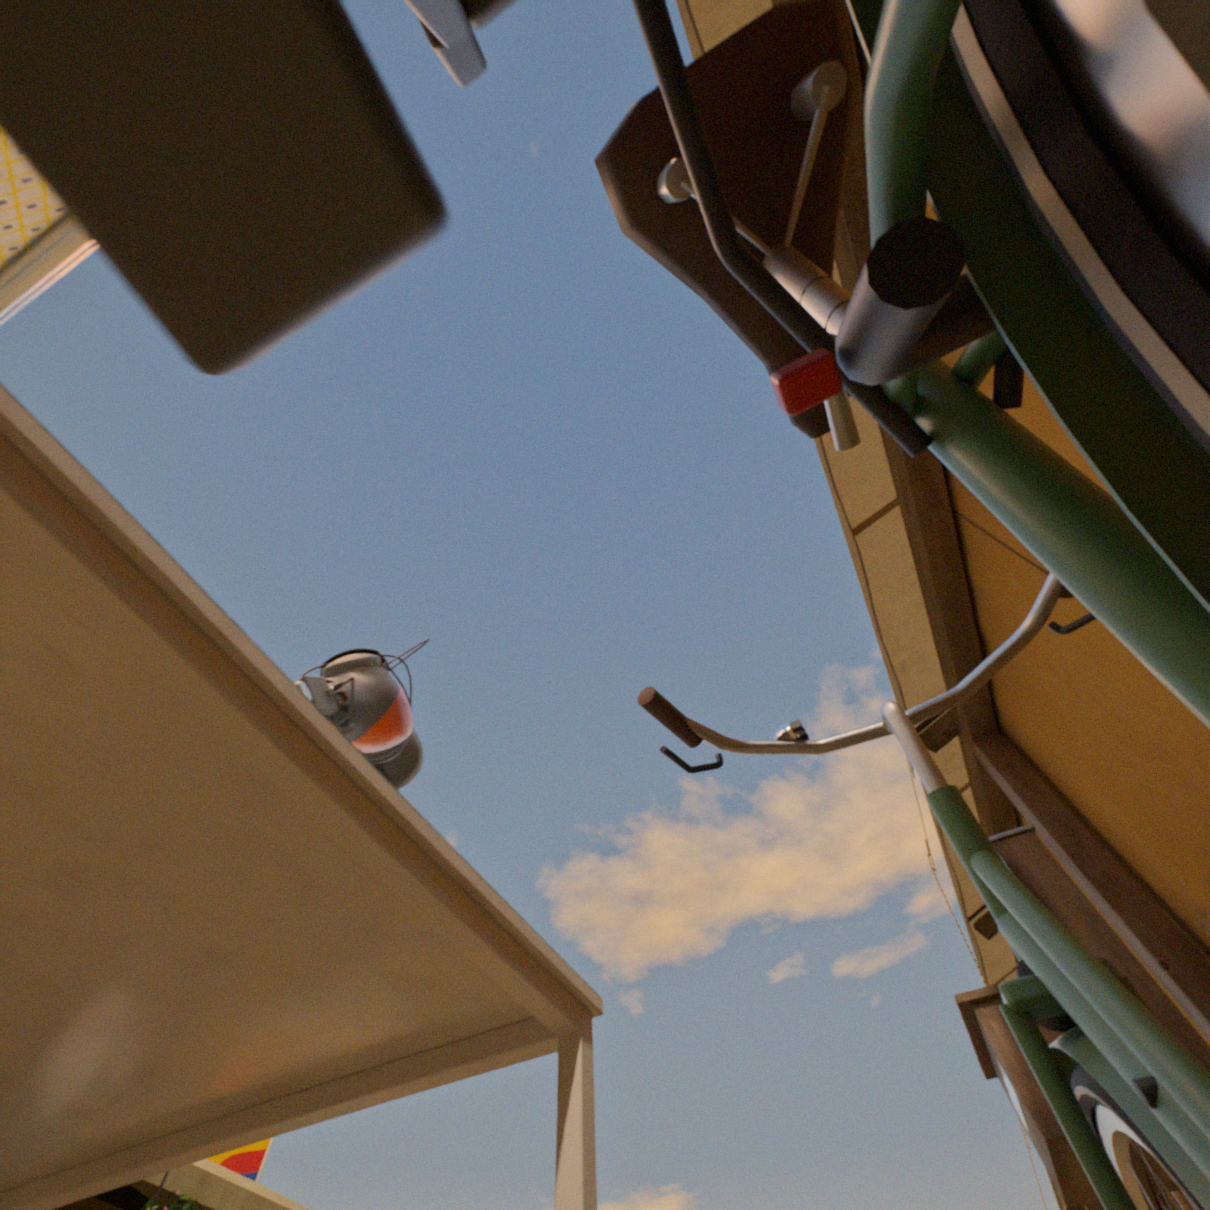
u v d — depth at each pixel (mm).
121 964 667
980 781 2218
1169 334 141
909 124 156
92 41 79
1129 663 1227
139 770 522
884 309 176
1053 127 150
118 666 466
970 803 2571
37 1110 834
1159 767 1285
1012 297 190
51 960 660
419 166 89
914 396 291
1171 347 142
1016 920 605
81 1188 892
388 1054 779
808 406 224
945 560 1754
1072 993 500
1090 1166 518
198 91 82
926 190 182
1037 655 1601
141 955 660
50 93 82
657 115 423
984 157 197
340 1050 772
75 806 543
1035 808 1829
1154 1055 396
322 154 86
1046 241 194
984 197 195
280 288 94
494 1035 744
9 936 637
